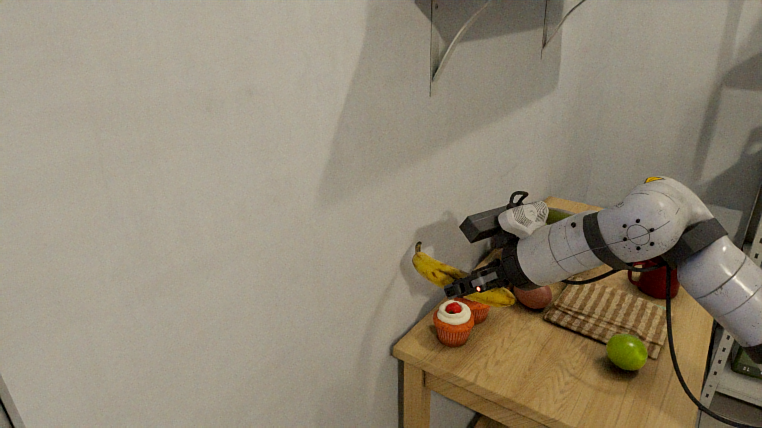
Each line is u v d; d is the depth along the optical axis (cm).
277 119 56.4
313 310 70.3
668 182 53.3
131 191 44.0
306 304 68.7
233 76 50.2
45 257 39.1
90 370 44.5
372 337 85.8
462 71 90.3
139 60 41.8
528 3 108.4
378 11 66.6
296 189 61.7
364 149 71.4
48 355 41.0
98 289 43.5
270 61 53.6
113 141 41.6
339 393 81.2
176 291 50.5
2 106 34.2
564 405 75.6
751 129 163.2
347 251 73.8
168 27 43.2
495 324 94.4
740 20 154.5
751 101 160.5
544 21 118.7
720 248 49.7
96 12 38.0
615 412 74.0
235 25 48.9
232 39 49.0
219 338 56.8
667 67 171.9
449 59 85.4
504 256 67.3
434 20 78.0
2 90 34.0
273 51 53.6
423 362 85.9
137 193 44.5
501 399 78.3
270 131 56.0
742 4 152.7
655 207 49.6
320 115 62.2
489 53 97.8
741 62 158.4
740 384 159.9
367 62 67.3
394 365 95.3
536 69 121.8
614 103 186.7
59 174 38.6
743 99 161.7
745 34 155.1
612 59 181.6
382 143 74.7
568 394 77.7
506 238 69.3
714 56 162.4
